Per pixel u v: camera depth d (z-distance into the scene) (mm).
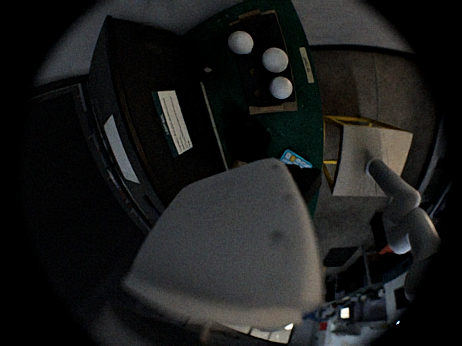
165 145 287
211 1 161
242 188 68
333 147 903
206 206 67
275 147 429
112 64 122
